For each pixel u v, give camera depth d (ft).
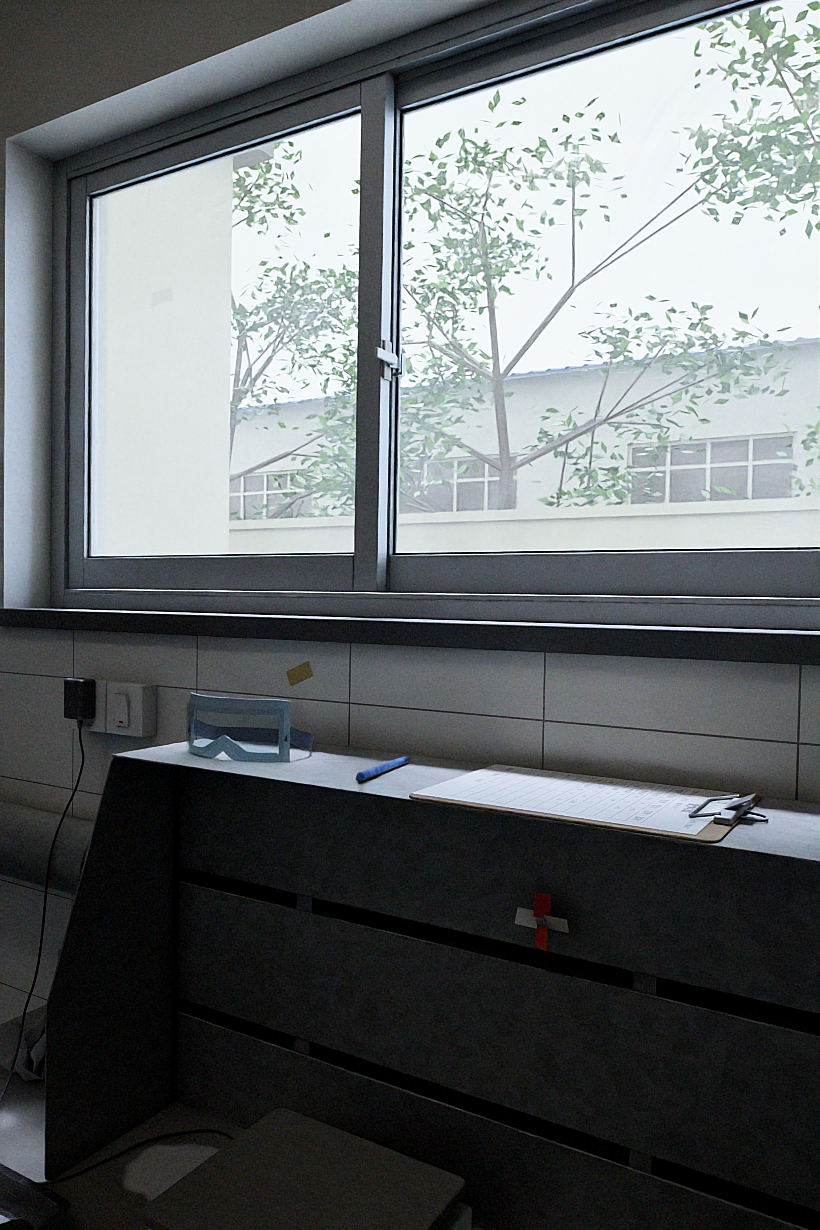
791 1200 2.855
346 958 3.734
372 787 3.286
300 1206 3.027
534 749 3.772
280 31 4.418
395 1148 3.624
